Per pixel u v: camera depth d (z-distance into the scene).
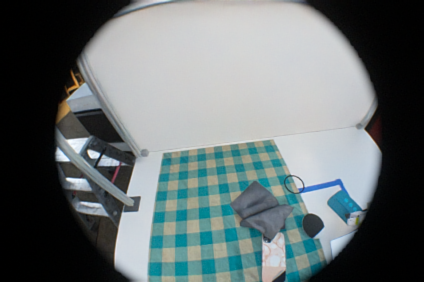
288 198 0.512
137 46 0.369
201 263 0.392
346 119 0.698
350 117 0.690
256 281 0.351
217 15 0.342
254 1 0.323
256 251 0.405
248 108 0.579
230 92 0.518
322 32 0.385
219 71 0.457
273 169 0.599
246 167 0.612
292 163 0.614
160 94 0.489
